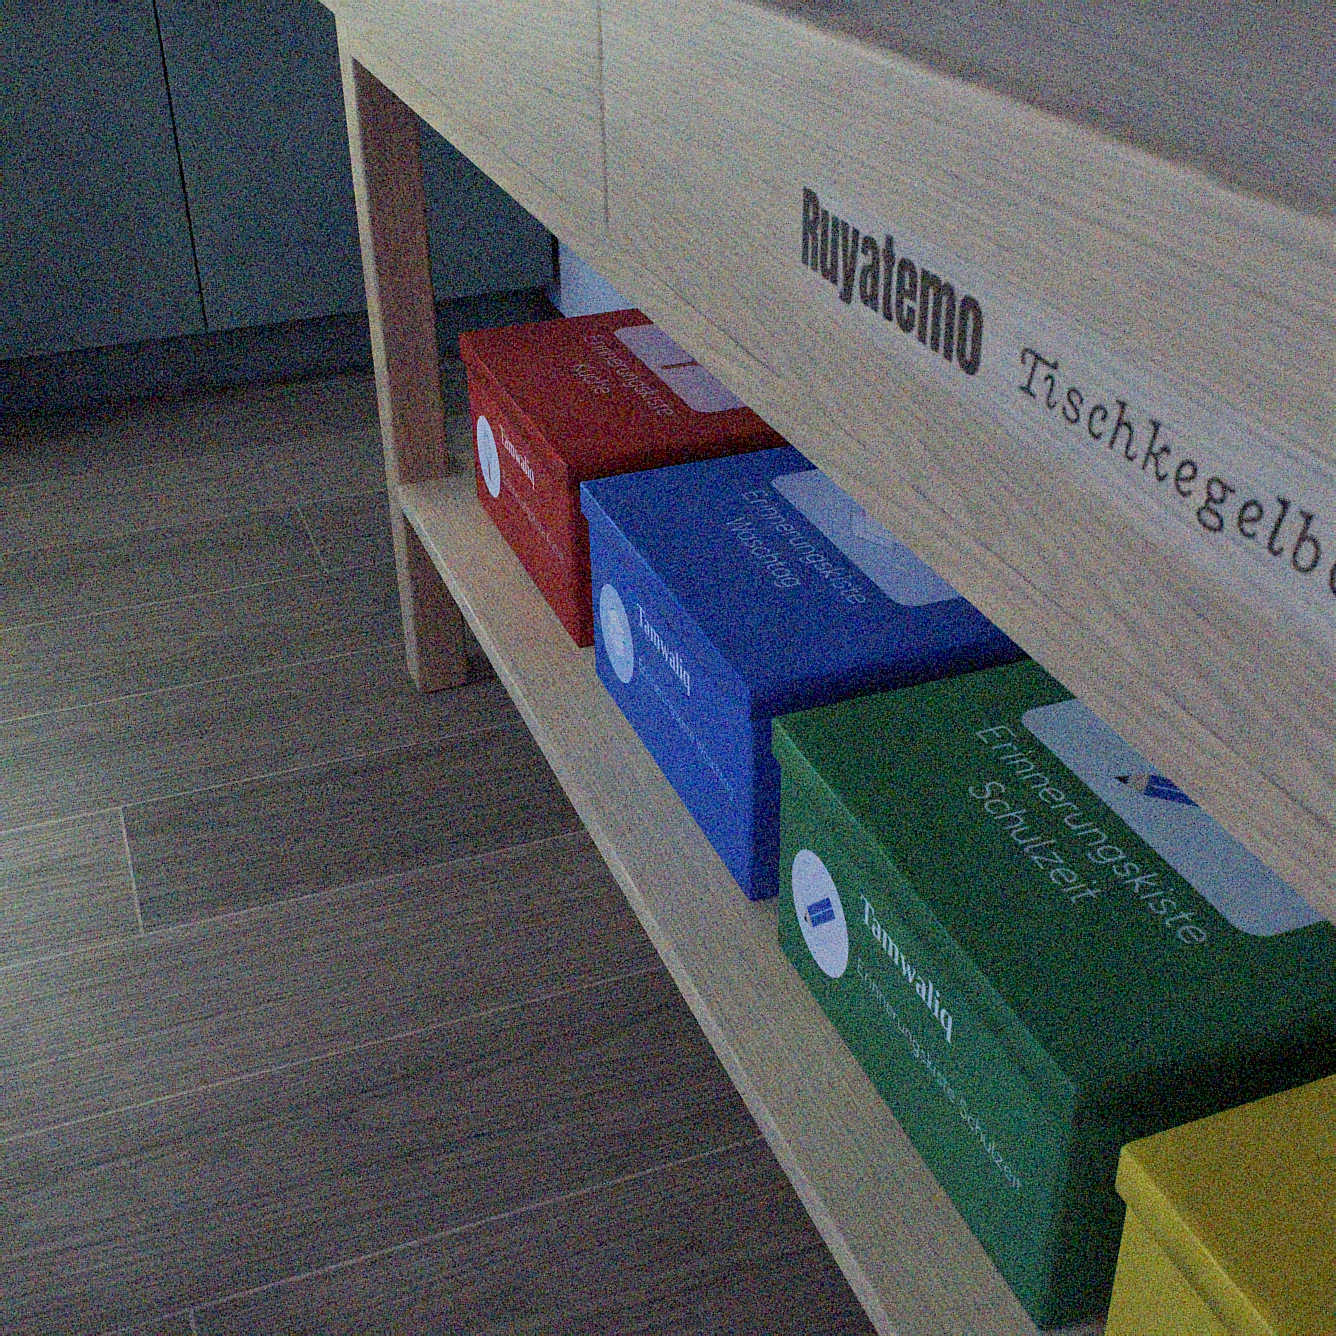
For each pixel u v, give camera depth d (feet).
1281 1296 1.866
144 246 6.996
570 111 2.492
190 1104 3.812
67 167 6.746
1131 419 1.317
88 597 5.911
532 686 3.964
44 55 6.526
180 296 7.145
